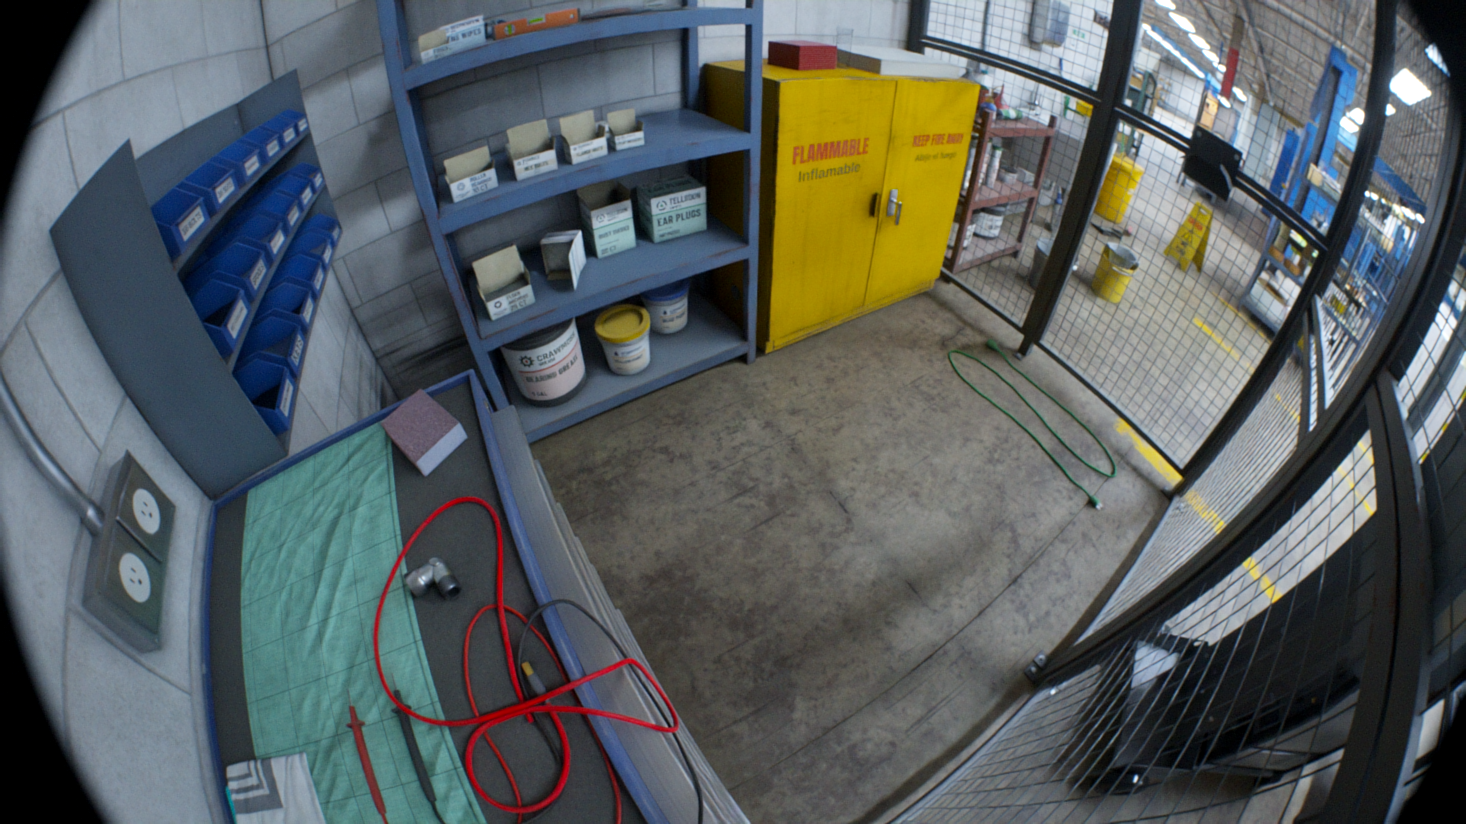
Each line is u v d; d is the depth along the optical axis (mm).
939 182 1933
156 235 207
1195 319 2544
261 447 430
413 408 508
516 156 1177
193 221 278
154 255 215
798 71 1418
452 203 1098
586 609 421
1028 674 1171
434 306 1586
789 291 1883
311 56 773
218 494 403
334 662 313
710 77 1560
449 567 404
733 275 2042
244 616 313
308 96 849
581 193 1555
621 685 373
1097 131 1356
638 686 470
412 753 268
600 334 1708
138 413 260
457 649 350
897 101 1529
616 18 948
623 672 382
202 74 354
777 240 1687
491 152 1370
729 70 1448
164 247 223
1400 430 158
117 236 159
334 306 1204
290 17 634
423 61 805
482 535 432
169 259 234
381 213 1256
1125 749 854
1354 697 292
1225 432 1252
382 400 1486
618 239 1612
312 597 353
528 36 869
